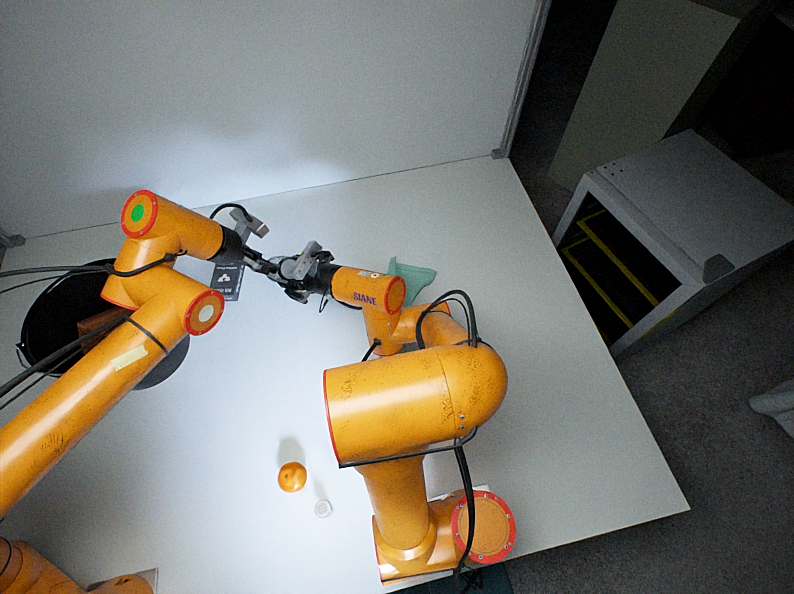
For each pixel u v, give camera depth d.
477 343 0.544
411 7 1.008
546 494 0.945
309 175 1.392
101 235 1.355
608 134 1.980
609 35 1.706
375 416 0.445
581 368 1.091
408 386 0.454
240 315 1.195
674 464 1.640
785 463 1.632
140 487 0.973
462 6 1.033
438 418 0.452
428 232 1.329
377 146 1.351
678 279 1.116
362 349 1.133
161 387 1.093
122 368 0.550
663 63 1.627
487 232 1.323
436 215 1.363
